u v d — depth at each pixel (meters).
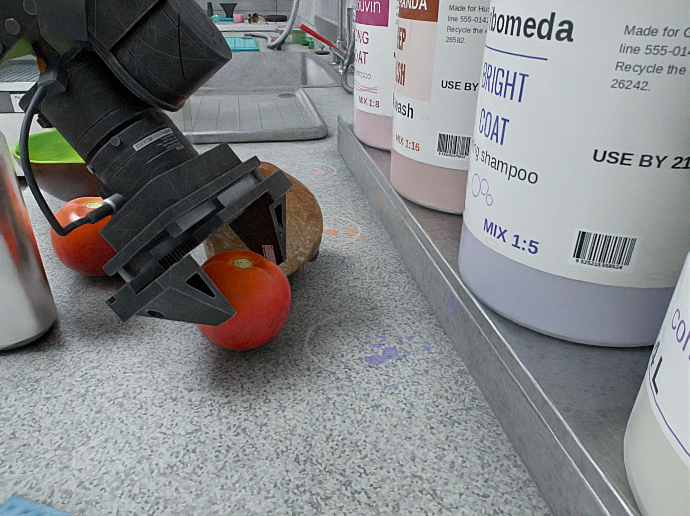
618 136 0.247
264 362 0.352
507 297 0.319
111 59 0.280
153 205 0.286
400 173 0.501
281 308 0.340
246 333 0.330
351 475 0.272
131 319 0.394
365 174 0.611
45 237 0.515
